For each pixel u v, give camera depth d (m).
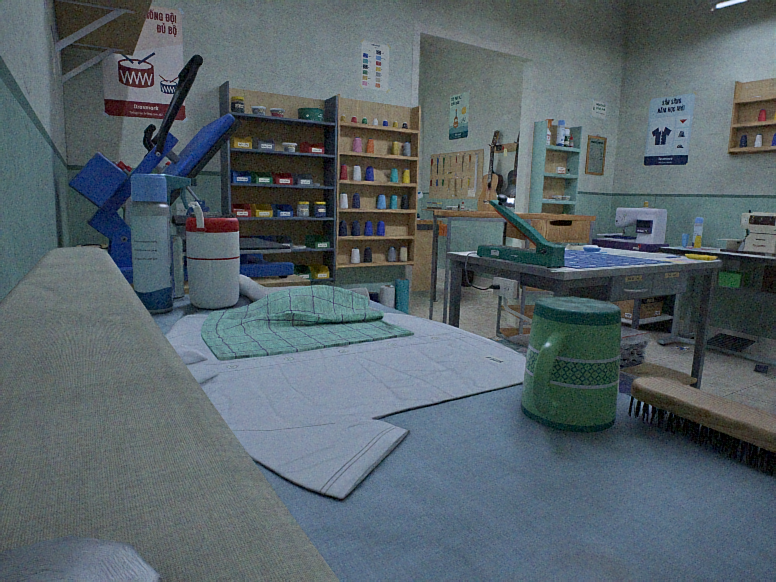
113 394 0.124
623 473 0.382
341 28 3.146
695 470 0.388
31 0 0.908
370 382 0.553
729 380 3.112
